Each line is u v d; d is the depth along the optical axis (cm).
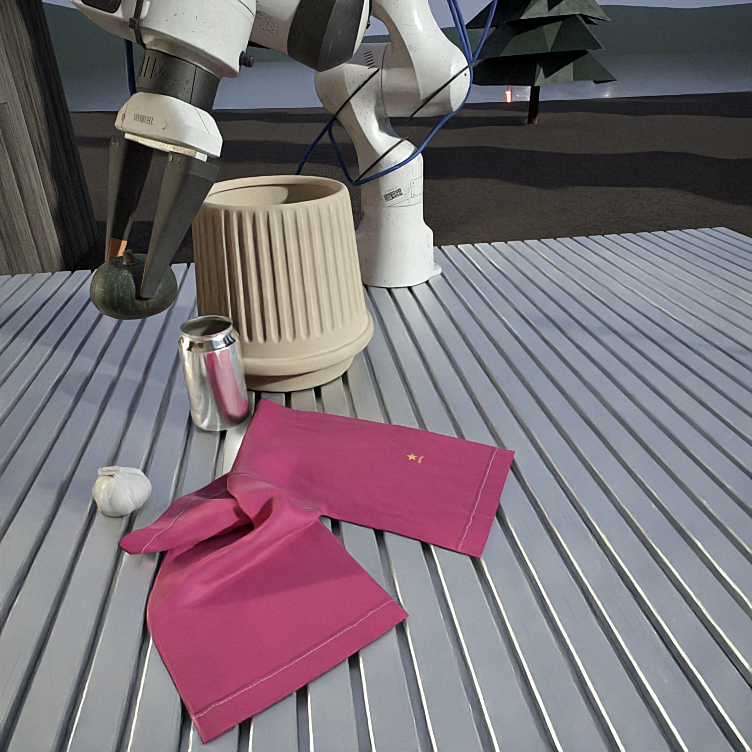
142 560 51.6
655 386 75.9
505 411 71.4
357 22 55.3
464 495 57.9
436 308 99.9
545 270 115.5
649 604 46.6
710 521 54.4
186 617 46.1
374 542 52.9
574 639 43.9
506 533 55.3
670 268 115.0
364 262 109.5
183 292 109.0
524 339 88.7
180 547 52.6
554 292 105.2
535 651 43.1
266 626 45.2
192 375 64.6
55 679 42.0
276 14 54.0
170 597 46.8
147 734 38.4
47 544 53.6
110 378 80.7
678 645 43.3
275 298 68.9
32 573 50.6
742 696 39.8
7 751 37.7
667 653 42.7
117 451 67.9
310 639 44.1
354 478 60.5
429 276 112.7
